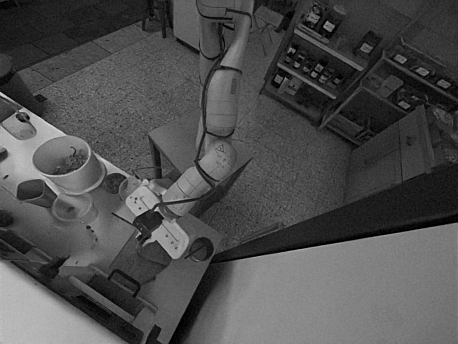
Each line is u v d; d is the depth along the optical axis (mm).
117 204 668
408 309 126
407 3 1706
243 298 368
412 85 2096
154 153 1069
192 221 707
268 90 2562
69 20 2372
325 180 2199
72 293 294
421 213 152
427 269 128
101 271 547
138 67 2289
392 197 186
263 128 2346
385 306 139
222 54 425
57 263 306
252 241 517
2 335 232
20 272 266
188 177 424
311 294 212
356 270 177
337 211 252
